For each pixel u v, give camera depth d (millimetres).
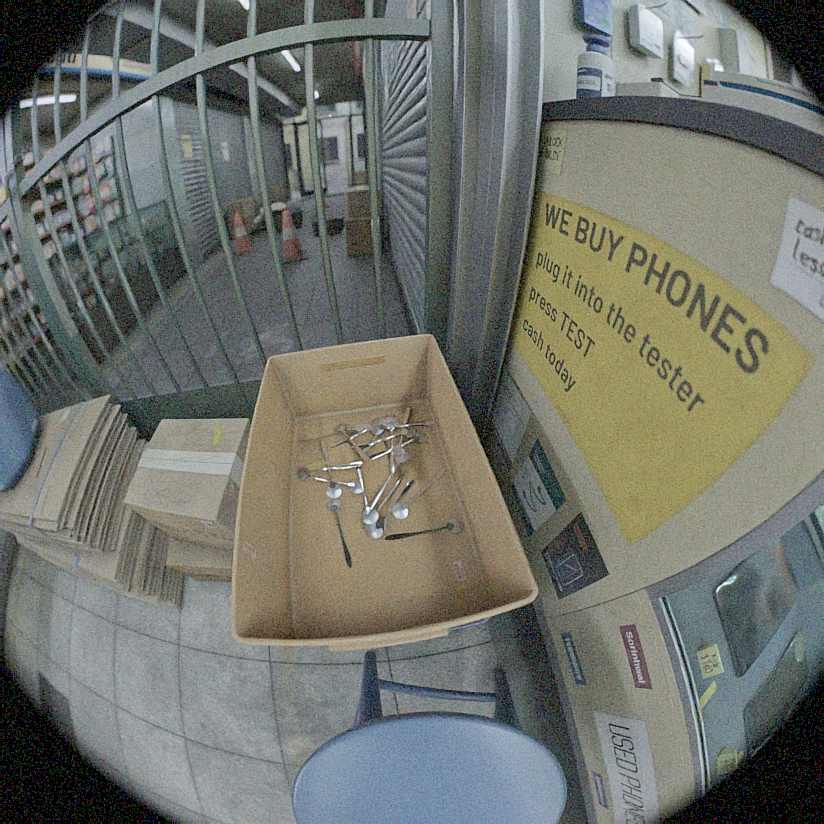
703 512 175
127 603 460
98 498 389
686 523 194
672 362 216
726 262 134
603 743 184
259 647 489
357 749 141
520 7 159
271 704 379
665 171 160
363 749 142
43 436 379
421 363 567
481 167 391
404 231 1454
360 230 2194
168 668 365
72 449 373
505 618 574
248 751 256
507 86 243
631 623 241
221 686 381
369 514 438
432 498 474
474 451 368
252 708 358
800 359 82
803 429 81
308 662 482
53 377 484
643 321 247
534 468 536
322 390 561
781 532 86
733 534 135
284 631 280
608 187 241
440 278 588
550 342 440
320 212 463
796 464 84
